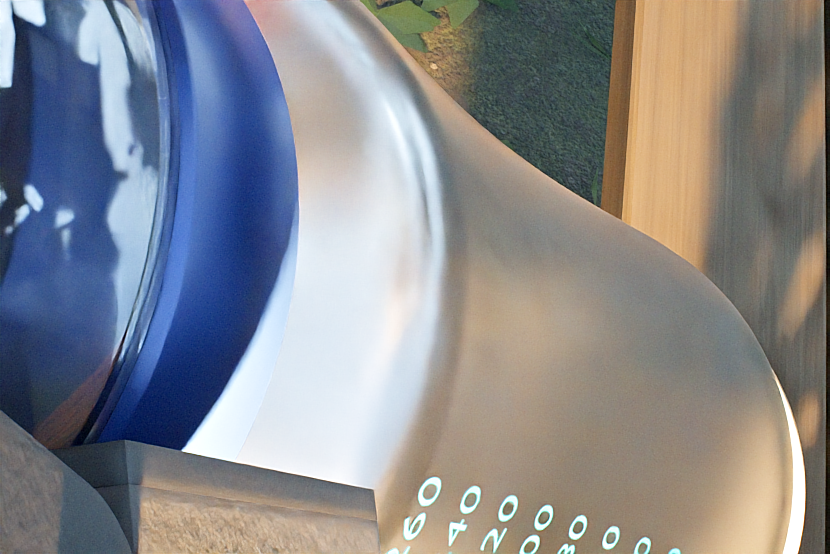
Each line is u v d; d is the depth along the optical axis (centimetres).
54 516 6.1
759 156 84.8
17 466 5.9
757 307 80.4
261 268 11.7
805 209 84.1
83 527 6.3
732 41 87.9
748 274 81.2
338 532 9.4
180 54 11.3
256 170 11.7
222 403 11.6
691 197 82.3
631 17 87.7
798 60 88.7
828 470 78.3
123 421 10.8
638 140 83.0
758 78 87.3
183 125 11.1
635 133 83.3
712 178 83.3
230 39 12.0
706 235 81.5
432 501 13.5
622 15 89.2
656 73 85.4
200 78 11.3
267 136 11.9
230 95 11.6
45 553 6.0
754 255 81.8
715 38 87.7
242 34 12.2
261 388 11.9
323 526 9.2
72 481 6.2
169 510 7.3
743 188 83.6
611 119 86.4
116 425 10.8
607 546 17.2
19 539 5.8
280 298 11.9
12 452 5.9
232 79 11.7
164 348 10.9
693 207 82.1
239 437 11.8
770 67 87.9
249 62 12.1
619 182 82.7
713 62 86.9
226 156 11.4
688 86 85.6
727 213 82.5
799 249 82.8
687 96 85.3
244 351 11.6
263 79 12.2
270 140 12.0
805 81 88.1
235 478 8.1
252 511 8.2
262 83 12.1
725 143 84.6
